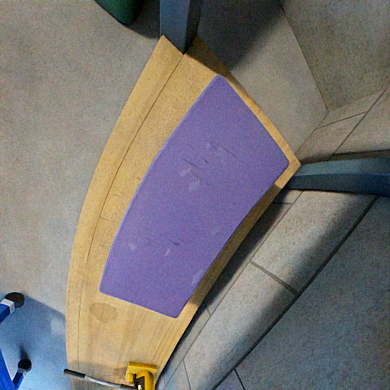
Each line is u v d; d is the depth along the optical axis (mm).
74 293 279
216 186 161
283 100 167
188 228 196
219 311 449
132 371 503
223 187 164
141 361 514
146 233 181
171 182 142
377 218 147
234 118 93
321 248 228
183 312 439
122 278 213
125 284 222
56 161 152
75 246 217
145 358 511
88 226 204
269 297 313
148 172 123
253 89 145
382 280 150
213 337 446
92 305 320
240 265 414
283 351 271
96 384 511
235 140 116
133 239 180
